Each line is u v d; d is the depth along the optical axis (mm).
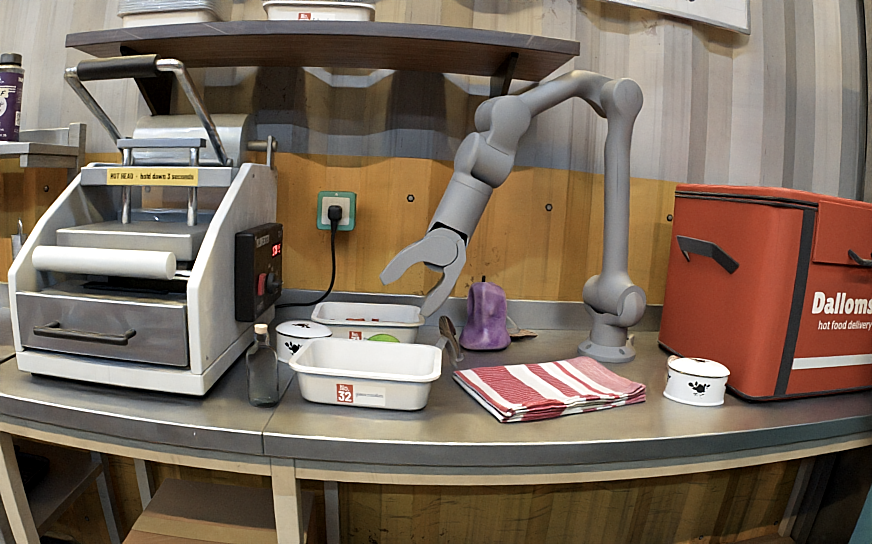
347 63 942
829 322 680
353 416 618
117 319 568
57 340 564
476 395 697
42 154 795
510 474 612
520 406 631
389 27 737
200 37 731
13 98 789
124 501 1132
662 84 1047
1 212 991
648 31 1042
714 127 1107
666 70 1043
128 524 1143
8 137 796
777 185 1104
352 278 1094
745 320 711
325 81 1019
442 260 763
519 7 1021
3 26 906
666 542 1272
